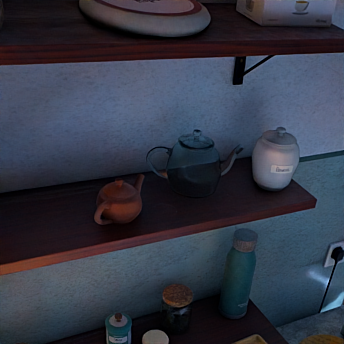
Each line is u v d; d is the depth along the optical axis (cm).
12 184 91.4
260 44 75.1
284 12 81.2
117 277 118.6
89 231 85.6
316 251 152.8
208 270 133.3
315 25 85.1
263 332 131.9
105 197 84.9
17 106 83.4
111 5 67.6
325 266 158.9
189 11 70.9
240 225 128.6
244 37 74.7
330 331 162.9
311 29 83.7
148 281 124.6
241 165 111.1
